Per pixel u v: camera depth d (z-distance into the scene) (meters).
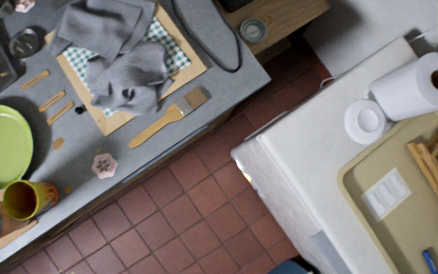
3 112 0.756
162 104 0.791
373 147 0.832
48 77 0.782
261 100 1.732
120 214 1.627
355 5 1.182
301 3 1.249
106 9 0.785
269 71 1.750
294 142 0.851
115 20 0.773
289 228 1.406
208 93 0.801
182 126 0.789
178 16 0.811
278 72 1.753
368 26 1.192
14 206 0.657
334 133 0.860
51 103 0.772
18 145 0.752
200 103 0.787
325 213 0.837
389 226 0.839
